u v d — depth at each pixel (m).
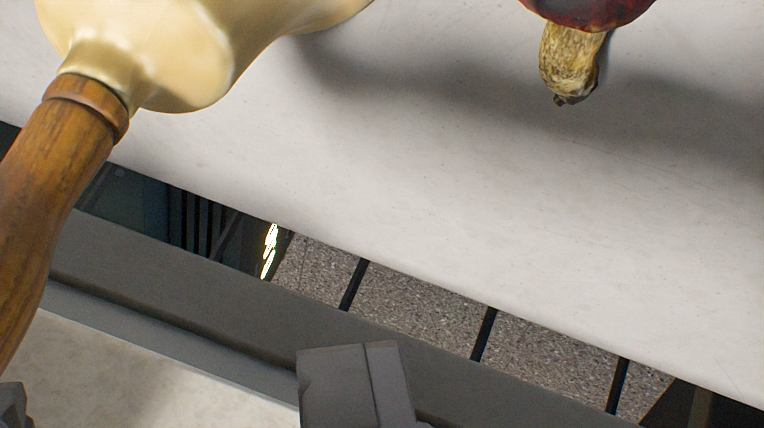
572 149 0.307
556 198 0.325
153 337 0.360
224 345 0.362
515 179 0.325
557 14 0.232
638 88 0.283
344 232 0.374
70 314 0.360
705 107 0.281
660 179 0.305
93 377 0.312
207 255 0.901
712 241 0.317
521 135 0.310
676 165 0.299
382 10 0.291
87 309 0.362
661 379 1.982
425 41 0.294
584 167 0.311
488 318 0.429
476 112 0.309
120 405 0.309
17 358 0.312
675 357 0.366
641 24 0.267
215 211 0.841
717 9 0.257
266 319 0.364
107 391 0.311
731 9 0.256
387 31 0.296
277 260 1.094
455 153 0.325
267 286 0.371
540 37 0.281
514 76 0.294
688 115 0.284
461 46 0.292
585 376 2.056
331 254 2.025
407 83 0.309
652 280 0.339
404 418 0.156
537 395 0.364
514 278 0.362
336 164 0.347
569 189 0.320
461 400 0.359
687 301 0.342
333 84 0.319
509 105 0.302
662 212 0.315
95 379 0.312
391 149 0.333
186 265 0.371
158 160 0.377
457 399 0.359
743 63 0.267
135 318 0.362
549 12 0.232
